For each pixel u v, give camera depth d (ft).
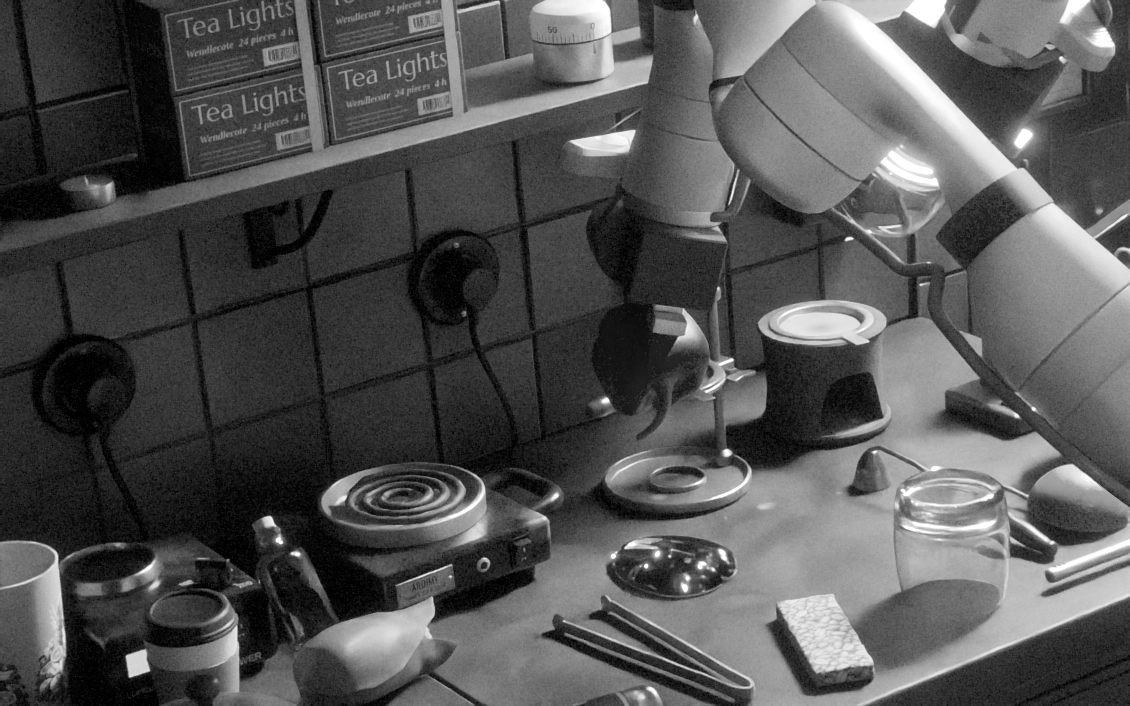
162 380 7.446
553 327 8.108
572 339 8.149
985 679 6.792
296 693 6.866
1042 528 7.386
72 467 7.369
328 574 7.240
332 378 7.733
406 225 7.735
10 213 6.825
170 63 6.839
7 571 6.847
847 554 7.335
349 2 7.042
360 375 7.780
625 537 7.535
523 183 7.903
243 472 7.663
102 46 7.096
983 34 6.522
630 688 6.526
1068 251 5.208
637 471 7.887
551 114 7.303
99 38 7.085
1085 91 9.006
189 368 7.480
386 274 7.734
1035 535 7.234
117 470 7.318
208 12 6.854
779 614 6.979
